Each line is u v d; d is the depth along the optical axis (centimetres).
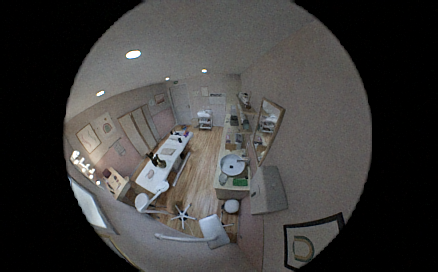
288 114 36.9
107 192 49.7
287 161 35.9
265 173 42.9
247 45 42.4
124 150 146.0
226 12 11.3
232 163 119.1
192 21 15.8
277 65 38.2
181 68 114.1
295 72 24.5
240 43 40.7
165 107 320.9
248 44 40.5
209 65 120.5
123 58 20.8
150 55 37.2
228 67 141.4
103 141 87.2
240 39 34.7
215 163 221.8
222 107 332.9
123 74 42.9
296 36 12.0
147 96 214.5
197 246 49.8
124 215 38.3
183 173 194.8
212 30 25.3
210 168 208.9
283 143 41.8
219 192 106.6
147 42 20.3
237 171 107.2
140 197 88.1
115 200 52.4
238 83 222.7
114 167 112.0
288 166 34.2
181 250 32.4
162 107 302.2
